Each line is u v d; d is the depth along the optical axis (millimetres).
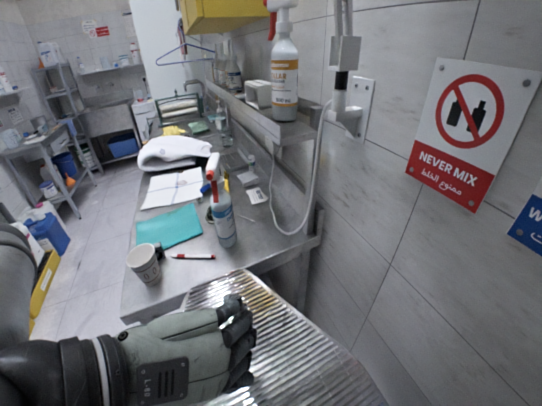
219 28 866
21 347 96
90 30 2599
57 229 1788
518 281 212
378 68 339
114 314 1367
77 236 2006
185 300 437
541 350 196
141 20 1703
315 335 369
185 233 659
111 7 2593
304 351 353
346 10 297
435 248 316
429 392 370
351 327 611
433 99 267
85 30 2573
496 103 201
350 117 384
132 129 3264
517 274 213
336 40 315
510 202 210
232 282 463
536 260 193
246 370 221
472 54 212
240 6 580
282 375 321
